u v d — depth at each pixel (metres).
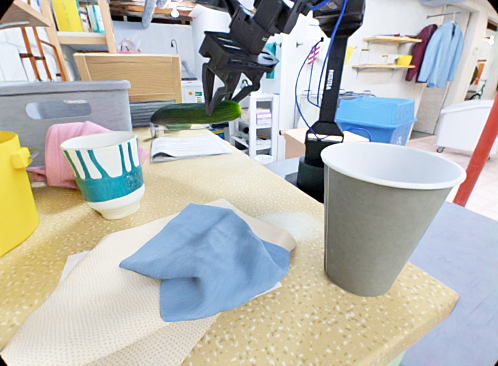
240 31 0.307
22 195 0.248
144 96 0.811
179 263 0.192
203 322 0.167
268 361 0.145
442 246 0.442
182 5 3.885
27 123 0.409
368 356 0.147
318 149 0.627
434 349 0.276
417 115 4.488
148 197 0.345
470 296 0.341
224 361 0.146
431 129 4.324
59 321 0.154
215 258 0.196
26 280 0.205
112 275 0.203
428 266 0.396
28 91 0.385
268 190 0.361
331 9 0.433
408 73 3.027
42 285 0.200
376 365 0.154
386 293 0.190
